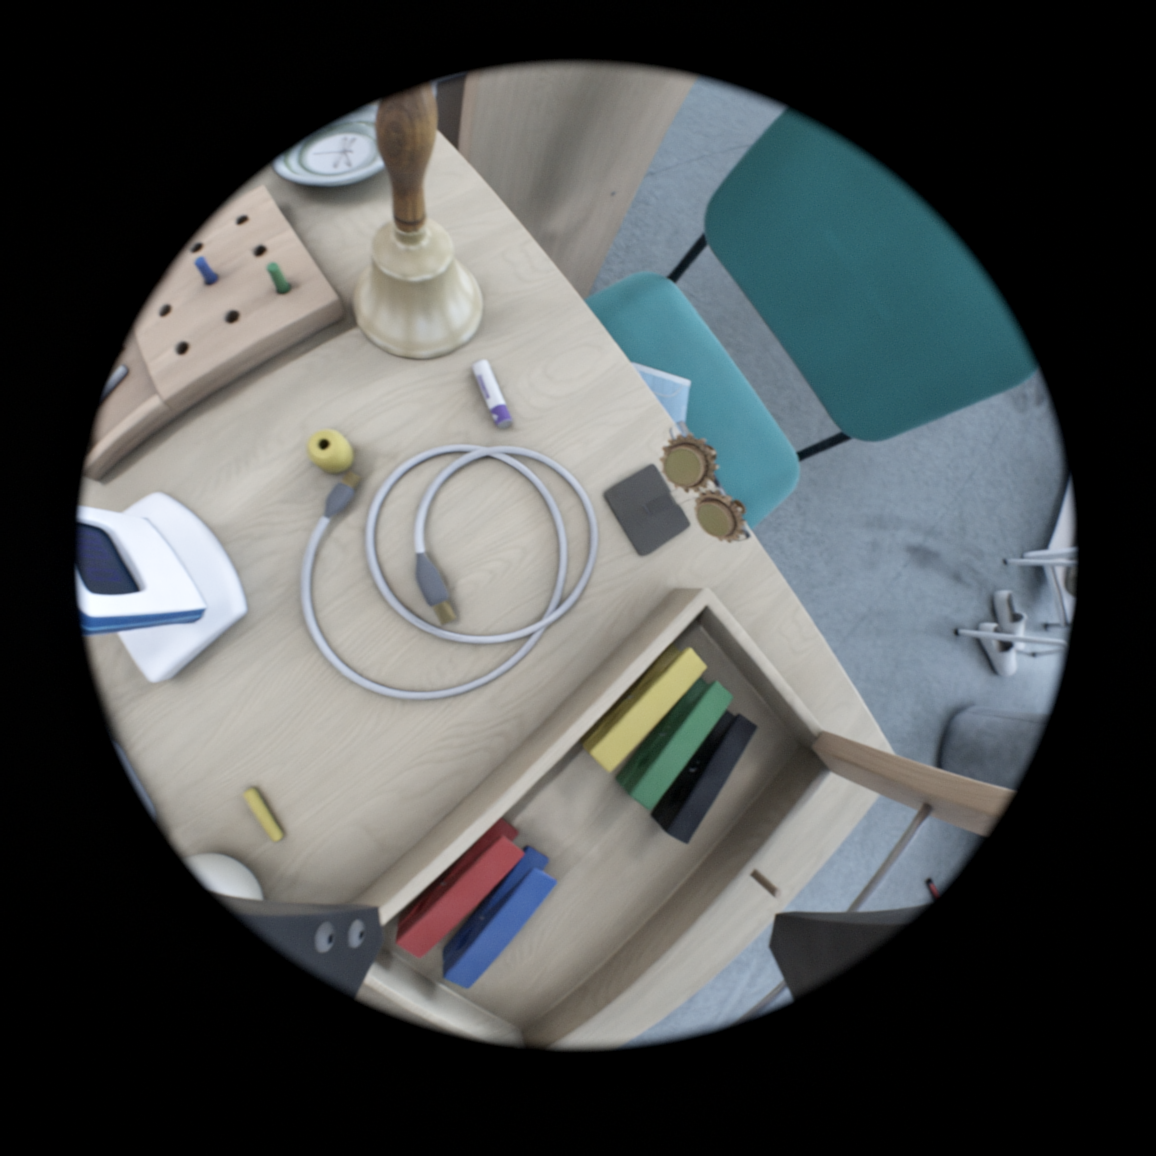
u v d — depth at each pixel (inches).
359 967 3.00
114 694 7.97
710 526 8.93
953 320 16.05
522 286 11.27
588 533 11.18
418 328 9.80
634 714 9.71
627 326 24.50
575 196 23.53
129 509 8.01
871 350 19.57
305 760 9.05
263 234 8.83
